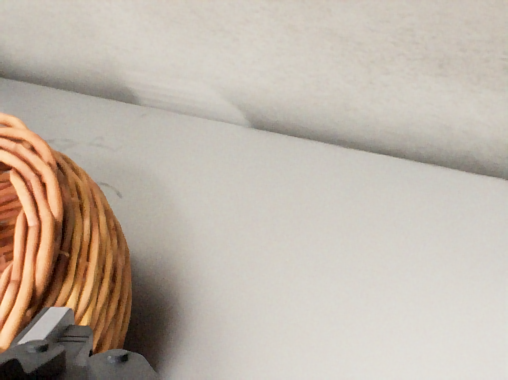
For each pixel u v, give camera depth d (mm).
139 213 764
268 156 733
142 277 721
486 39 529
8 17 865
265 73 698
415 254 619
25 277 569
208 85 765
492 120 593
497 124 594
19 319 555
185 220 735
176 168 774
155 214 754
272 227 690
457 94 590
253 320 649
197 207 737
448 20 533
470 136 622
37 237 588
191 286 693
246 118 779
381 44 588
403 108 637
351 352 599
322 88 672
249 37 666
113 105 862
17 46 914
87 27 794
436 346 574
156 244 735
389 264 624
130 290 656
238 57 699
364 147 713
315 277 646
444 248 611
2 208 783
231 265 687
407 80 606
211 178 748
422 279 606
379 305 609
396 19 558
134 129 828
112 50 806
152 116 827
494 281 581
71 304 587
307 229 673
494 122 594
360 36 592
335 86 660
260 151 740
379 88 632
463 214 619
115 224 669
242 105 763
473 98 584
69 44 844
